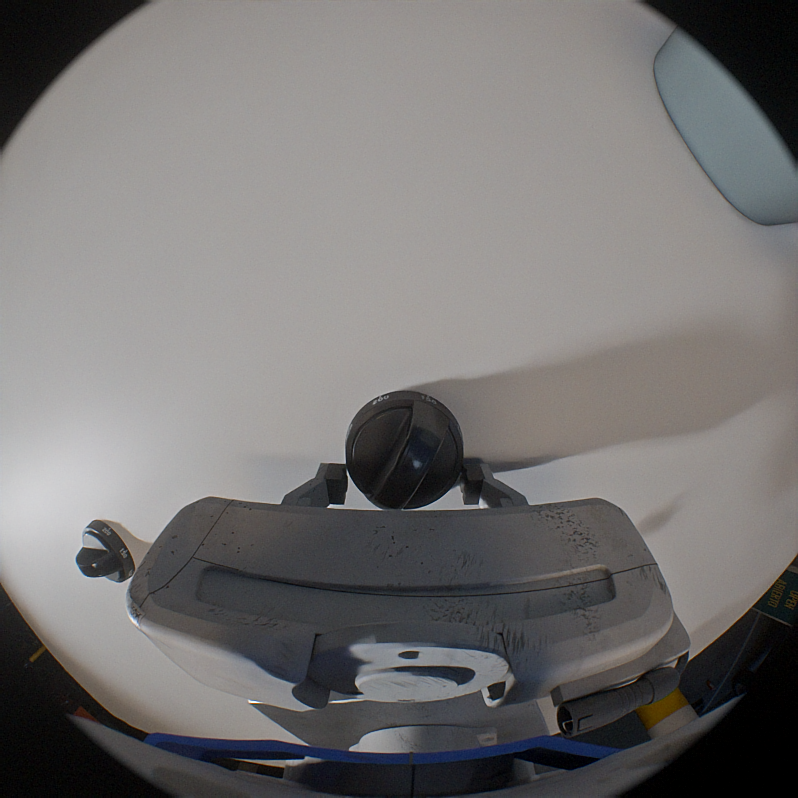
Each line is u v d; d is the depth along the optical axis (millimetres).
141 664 240
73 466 191
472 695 195
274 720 215
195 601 71
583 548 93
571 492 181
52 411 183
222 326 170
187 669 60
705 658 1300
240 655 52
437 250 161
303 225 160
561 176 151
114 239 161
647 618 60
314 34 134
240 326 170
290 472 182
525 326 166
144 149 149
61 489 196
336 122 149
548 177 151
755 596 210
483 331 167
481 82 141
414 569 92
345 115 148
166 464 185
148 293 167
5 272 162
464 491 159
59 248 160
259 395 175
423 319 167
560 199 153
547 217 156
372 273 164
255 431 179
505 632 68
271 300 167
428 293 165
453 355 170
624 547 89
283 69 140
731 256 150
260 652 53
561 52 130
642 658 56
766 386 164
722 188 130
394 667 62
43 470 195
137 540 198
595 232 156
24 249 159
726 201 142
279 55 137
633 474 178
